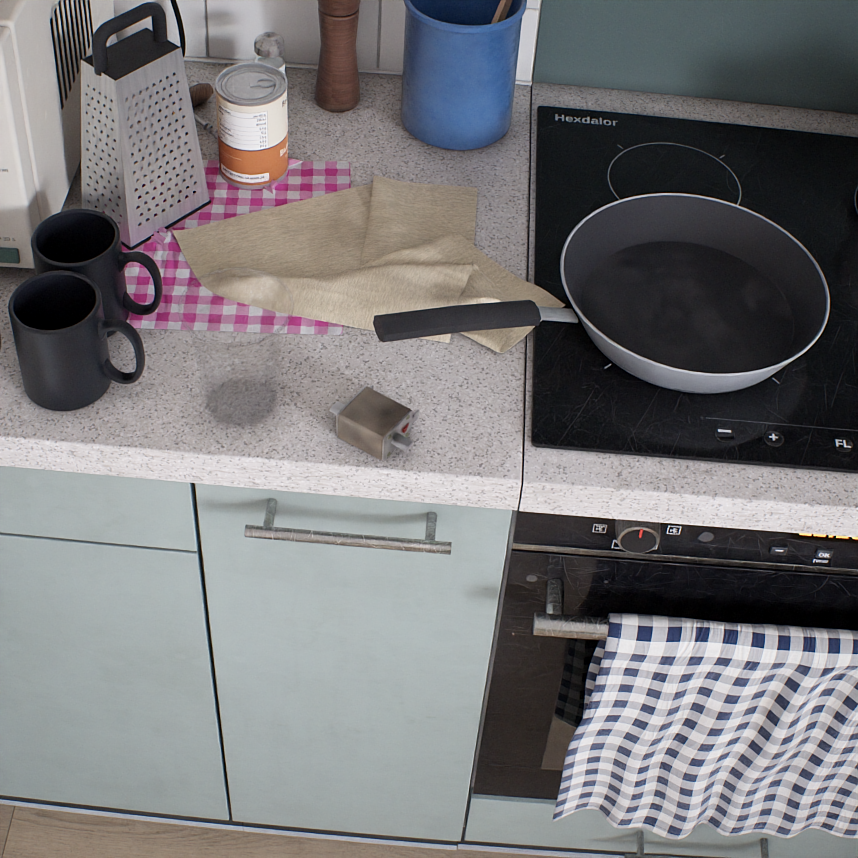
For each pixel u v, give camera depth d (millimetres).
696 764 1511
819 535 1342
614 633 1373
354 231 1469
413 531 1375
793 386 1342
